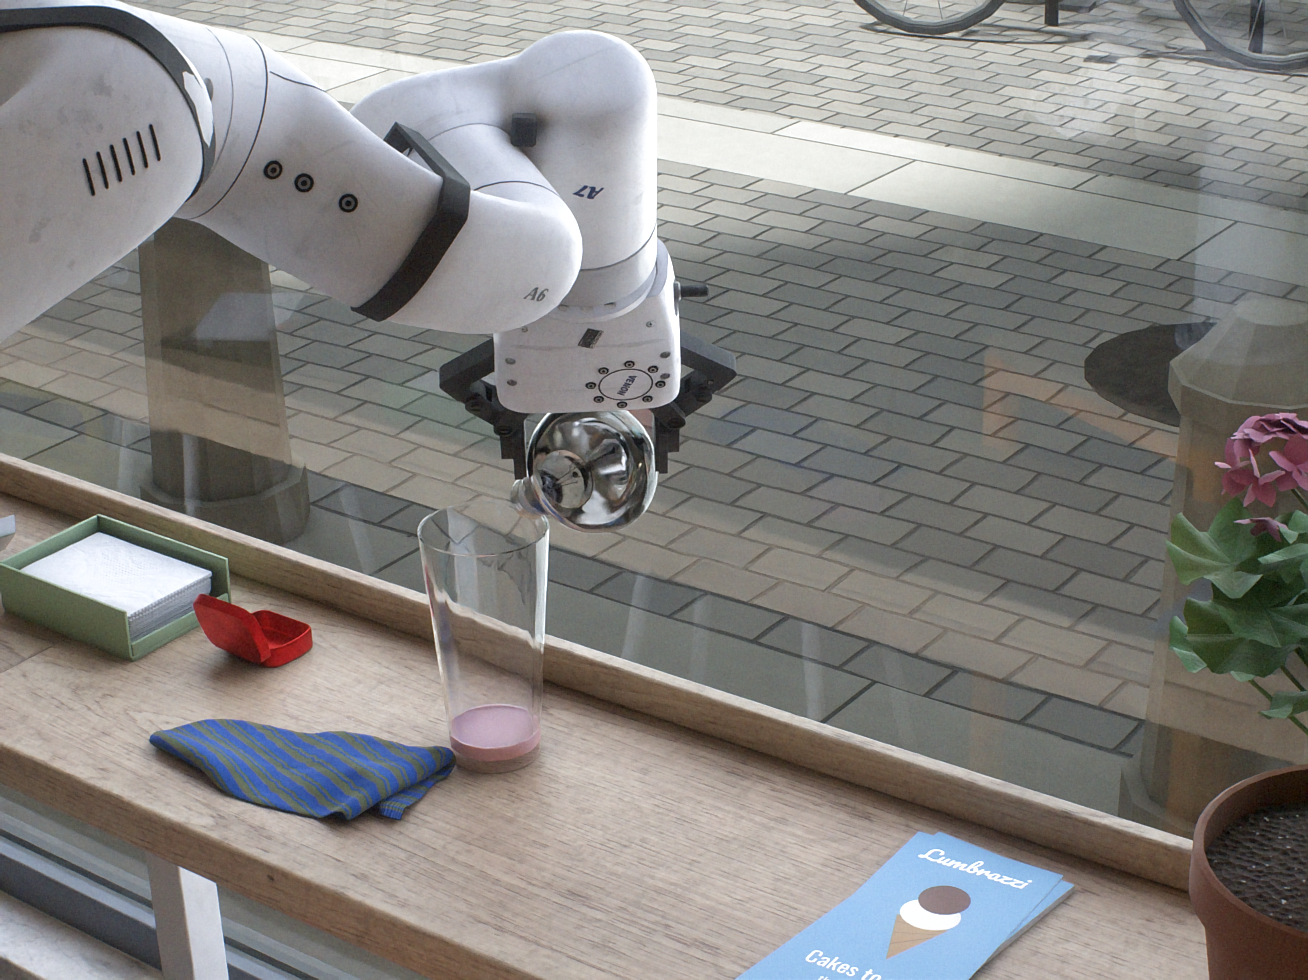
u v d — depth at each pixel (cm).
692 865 150.8
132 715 168.7
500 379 133.1
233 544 187.6
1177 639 127.7
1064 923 144.0
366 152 105.4
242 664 175.5
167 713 169.0
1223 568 118.6
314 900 149.8
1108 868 149.3
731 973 140.3
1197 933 142.6
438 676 173.5
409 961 146.4
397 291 108.2
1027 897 145.6
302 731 166.6
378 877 149.9
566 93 116.5
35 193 88.3
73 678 173.7
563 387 133.3
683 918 145.5
